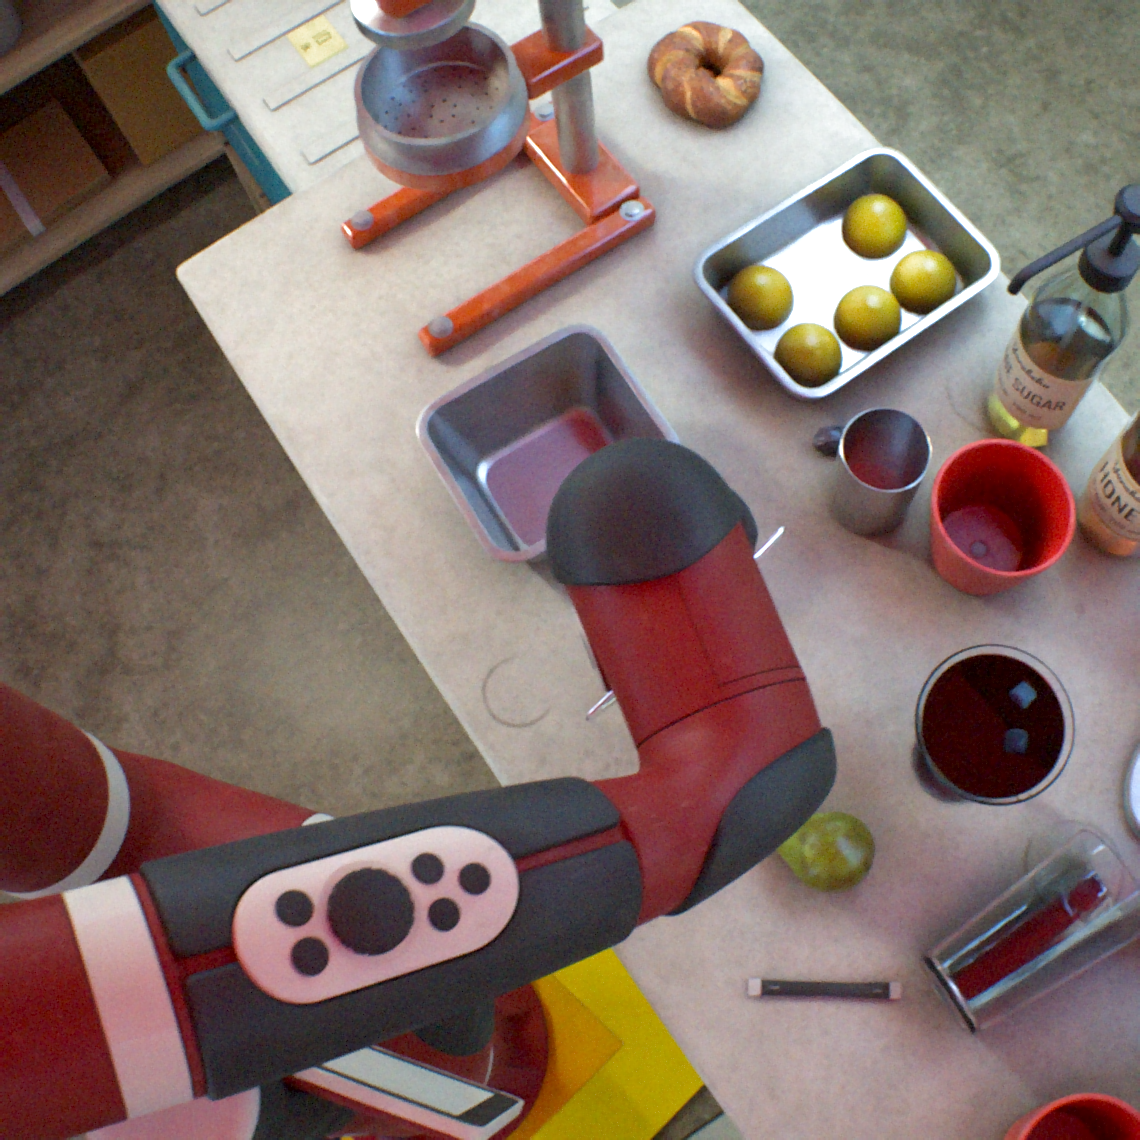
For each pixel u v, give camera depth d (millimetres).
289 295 1120
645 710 570
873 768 953
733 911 926
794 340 1034
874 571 1002
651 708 567
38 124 2058
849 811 944
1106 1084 863
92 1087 405
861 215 1070
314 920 445
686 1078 1616
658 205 1124
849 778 952
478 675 997
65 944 416
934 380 1051
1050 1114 853
